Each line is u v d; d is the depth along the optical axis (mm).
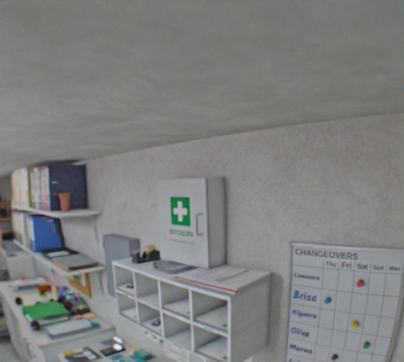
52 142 1214
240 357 1022
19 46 334
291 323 1071
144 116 861
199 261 1266
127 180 1823
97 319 2153
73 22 303
